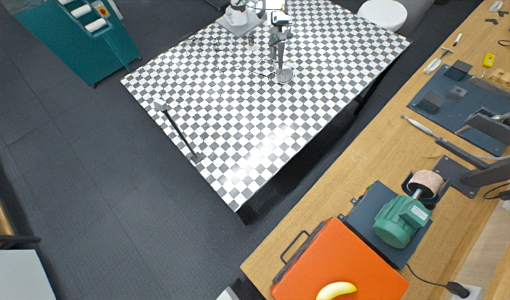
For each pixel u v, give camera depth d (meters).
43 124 2.465
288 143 1.213
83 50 2.337
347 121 2.289
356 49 1.520
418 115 1.235
